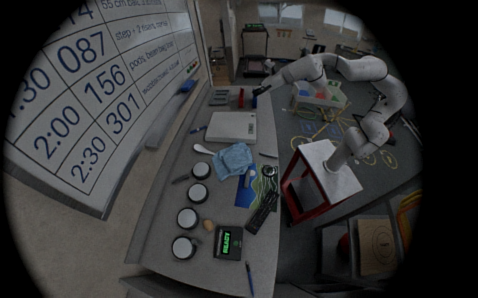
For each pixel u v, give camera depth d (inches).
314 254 40.93
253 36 134.81
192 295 18.84
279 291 26.44
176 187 26.98
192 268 18.57
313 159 30.41
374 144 14.62
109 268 14.53
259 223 20.05
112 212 16.07
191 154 31.05
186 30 25.15
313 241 43.66
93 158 12.21
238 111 37.31
